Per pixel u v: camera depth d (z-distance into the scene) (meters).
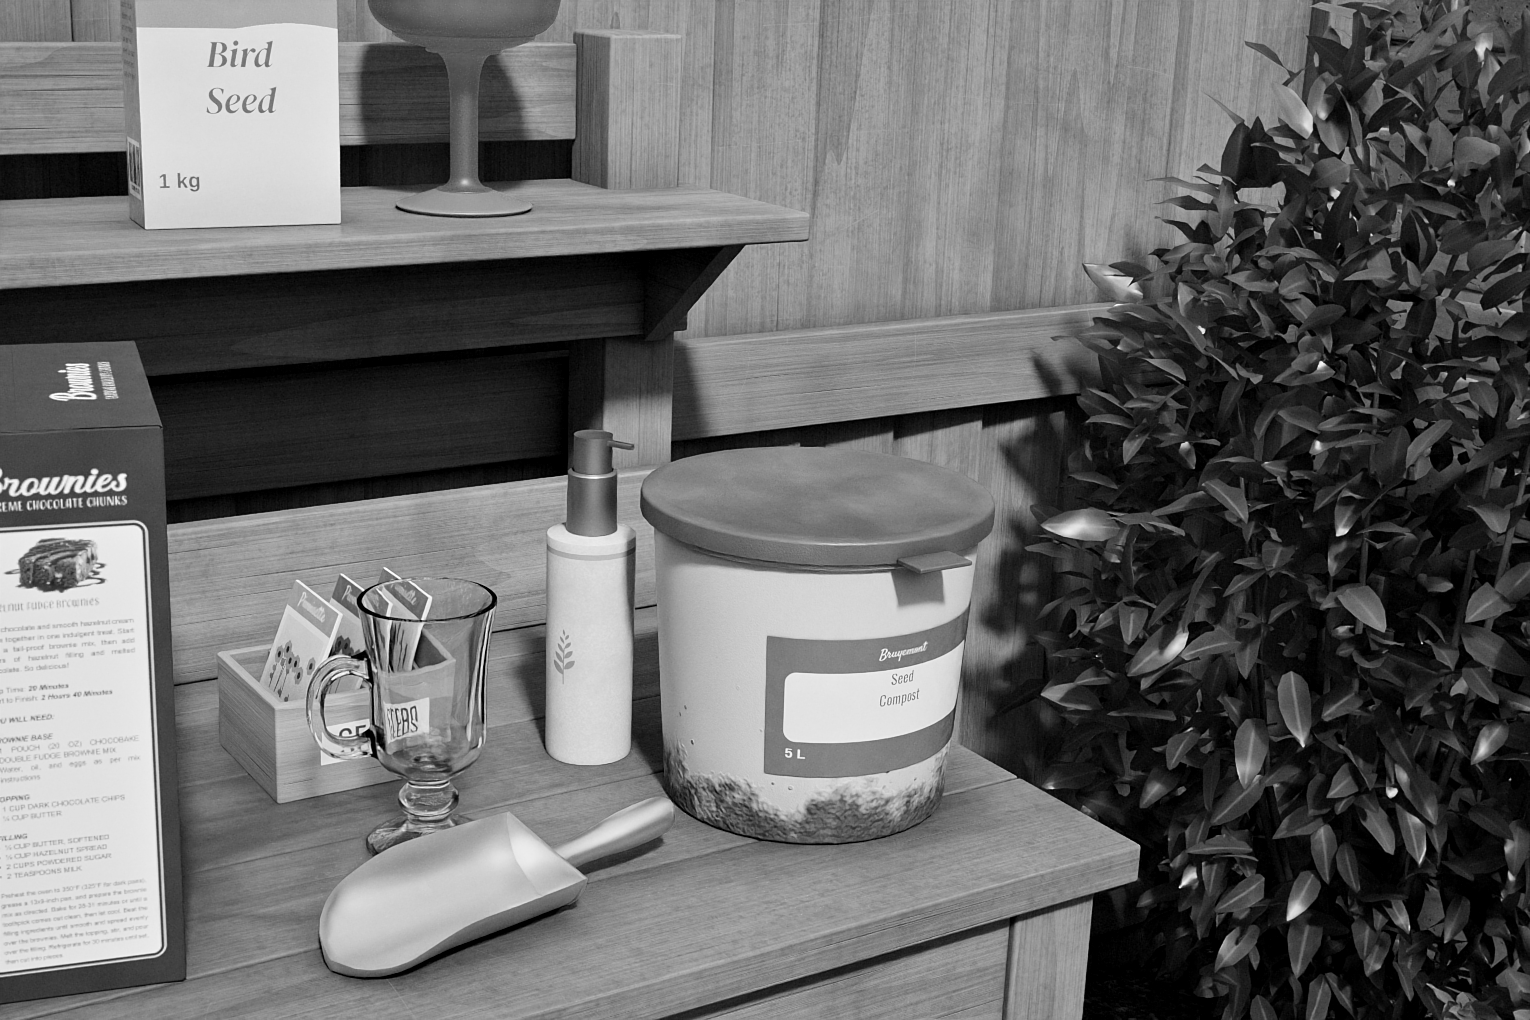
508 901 1.107
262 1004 1.001
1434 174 1.765
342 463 1.527
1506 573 1.559
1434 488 2.051
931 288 1.824
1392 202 1.599
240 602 1.403
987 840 1.212
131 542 0.950
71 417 0.949
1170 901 1.912
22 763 0.961
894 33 1.728
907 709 1.184
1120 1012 2.040
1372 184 1.665
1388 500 1.924
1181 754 1.677
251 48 1.237
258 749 1.238
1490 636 1.494
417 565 1.470
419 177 1.532
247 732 1.252
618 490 1.546
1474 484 2.010
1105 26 1.860
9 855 0.971
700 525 1.147
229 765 1.272
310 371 1.523
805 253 1.732
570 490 1.262
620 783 1.269
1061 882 1.185
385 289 1.402
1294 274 1.619
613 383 1.541
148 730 0.978
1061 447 1.949
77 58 1.320
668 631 1.208
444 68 1.457
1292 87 2.000
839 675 1.158
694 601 1.175
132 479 0.943
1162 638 1.656
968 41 1.774
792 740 1.171
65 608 0.948
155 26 1.209
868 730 1.175
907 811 1.213
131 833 0.989
